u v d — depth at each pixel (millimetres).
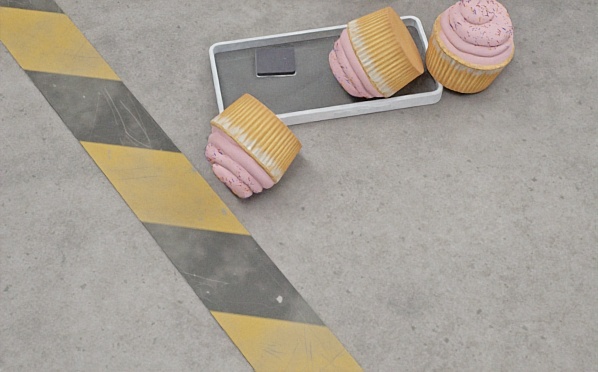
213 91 728
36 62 745
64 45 755
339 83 697
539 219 661
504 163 687
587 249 647
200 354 608
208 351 609
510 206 667
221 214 665
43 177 686
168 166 688
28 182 684
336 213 665
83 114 716
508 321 618
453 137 701
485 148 695
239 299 628
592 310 622
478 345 609
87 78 735
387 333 614
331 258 645
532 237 653
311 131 706
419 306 625
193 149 698
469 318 619
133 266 644
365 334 614
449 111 714
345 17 769
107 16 773
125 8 778
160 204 670
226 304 626
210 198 672
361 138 702
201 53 750
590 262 641
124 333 617
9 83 735
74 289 635
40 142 703
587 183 677
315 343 610
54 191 679
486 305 624
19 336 617
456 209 666
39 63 744
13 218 667
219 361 605
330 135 703
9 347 613
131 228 661
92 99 724
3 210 671
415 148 696
